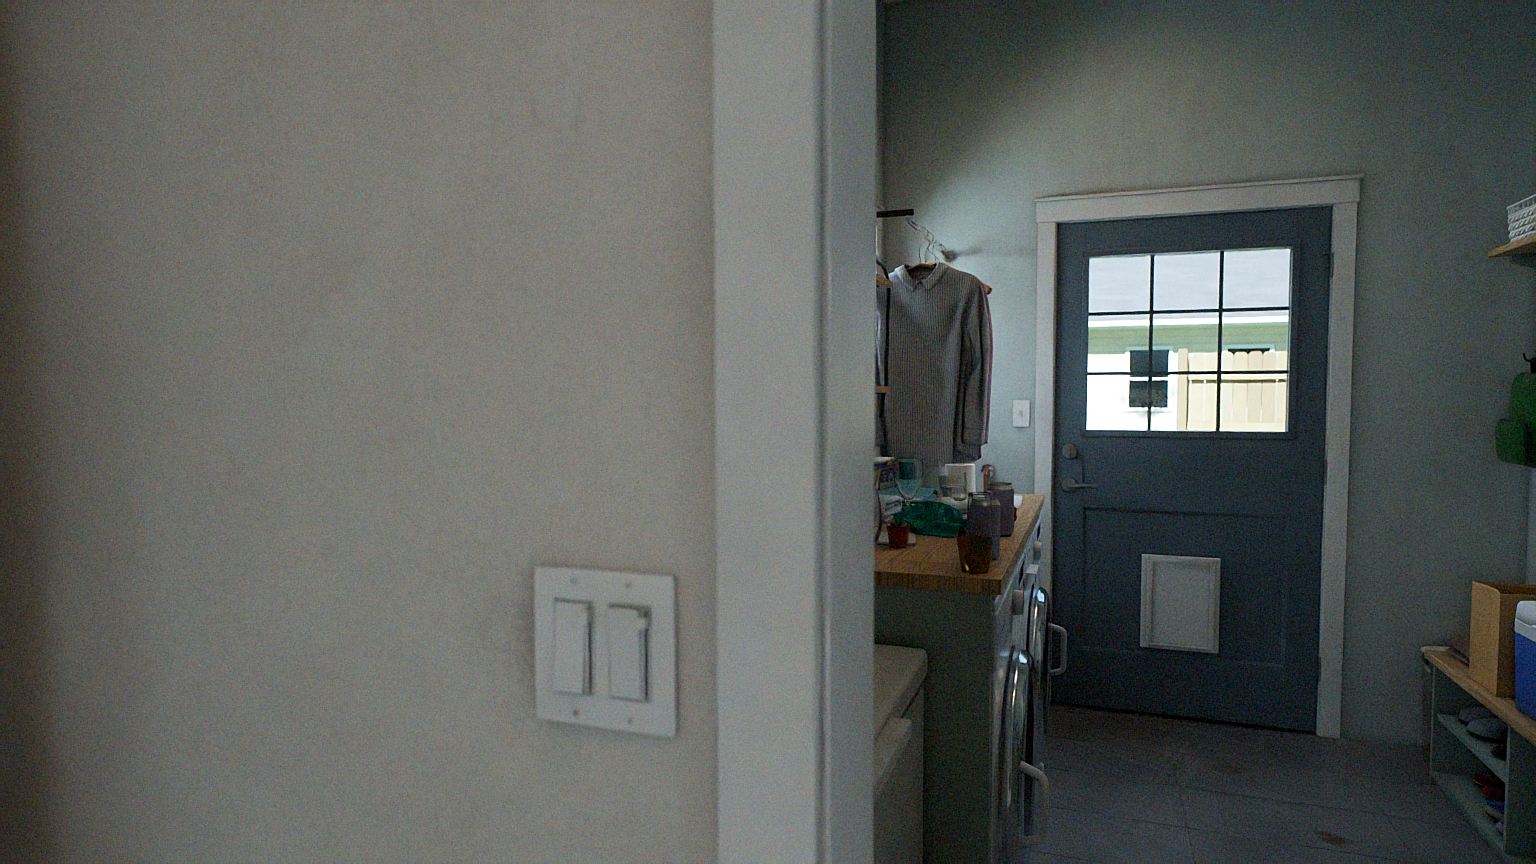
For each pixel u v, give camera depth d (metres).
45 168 0.812
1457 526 3.220
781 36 0.545
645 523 0.613
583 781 0.642
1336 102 3.281
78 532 0.822
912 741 1.549
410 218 0.670
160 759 0.799
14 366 0.842
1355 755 3.219
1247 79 3.377
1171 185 3.488
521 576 0.652
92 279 0.797
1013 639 2.045
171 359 0.767
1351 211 3.270
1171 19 3.457
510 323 0.644
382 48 0.671
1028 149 3.667
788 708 0.567
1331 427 3.328
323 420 0.711
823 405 0.564
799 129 0.545
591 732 0.638
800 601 0.560
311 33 0.694
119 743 0.817
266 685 0.748
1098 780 3.015
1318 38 3.290
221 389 0.748
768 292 0.557
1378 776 3.043
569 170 0.620
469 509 0.665
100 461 0.806
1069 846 2.574
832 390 0.566
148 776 0.805
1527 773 2.410
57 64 0.799
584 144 0.615
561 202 0.623
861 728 0.652
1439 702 2.956
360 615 0.708
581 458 0.629
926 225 3.829
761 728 0.574
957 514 2.206
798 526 0.558
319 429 0.713
